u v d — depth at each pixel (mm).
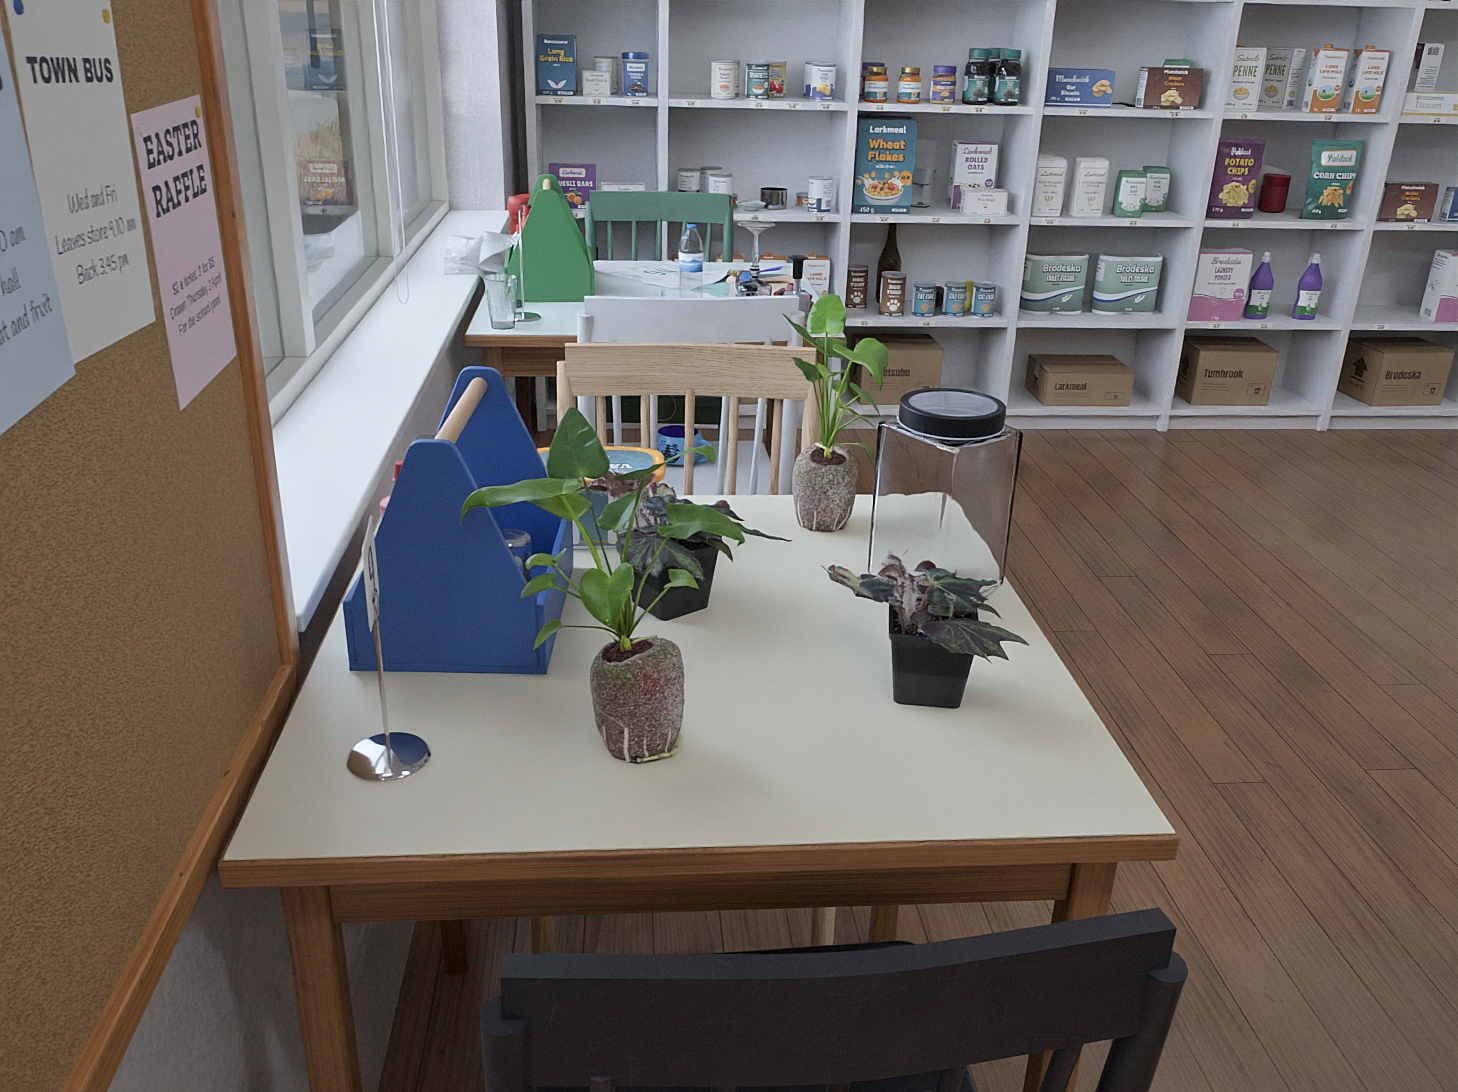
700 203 3291
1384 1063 1738
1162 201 4191
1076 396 4315
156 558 874
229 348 1035
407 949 1878
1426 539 3509
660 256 3334
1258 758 2446
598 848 950
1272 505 3721
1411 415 4409
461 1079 1669
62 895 724
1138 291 4239
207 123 988
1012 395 4433
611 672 1021
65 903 728
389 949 1736
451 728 1099
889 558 1143
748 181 4193
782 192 4014
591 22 3954
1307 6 4108
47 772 707
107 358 793
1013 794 1030
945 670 1133
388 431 1757
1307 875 2116
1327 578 3245
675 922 1965
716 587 1379
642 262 3068
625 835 965
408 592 1154
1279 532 3527
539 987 642
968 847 973
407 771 1029
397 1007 1785
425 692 1155
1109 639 2895
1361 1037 1782
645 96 3808
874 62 3972
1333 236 4300
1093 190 4034
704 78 4049
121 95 816
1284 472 3995
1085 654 2824
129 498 827
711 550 1293
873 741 1098
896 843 969
